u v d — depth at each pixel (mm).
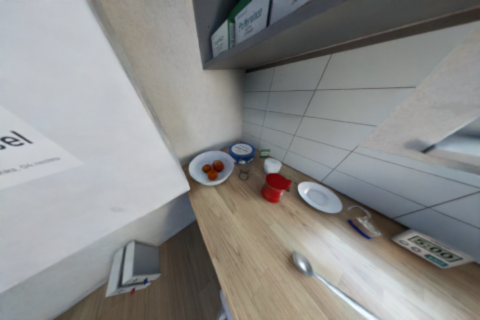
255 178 522
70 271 594
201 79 467
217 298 713
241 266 274
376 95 265
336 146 372
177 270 842
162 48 351
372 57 250
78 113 139
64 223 197
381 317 200
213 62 363
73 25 108
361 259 265
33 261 200
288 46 256
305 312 212
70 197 181
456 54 186
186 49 387
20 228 165
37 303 579
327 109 353
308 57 342
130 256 663
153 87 389
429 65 204
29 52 103
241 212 389
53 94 122
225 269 272
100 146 169
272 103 510
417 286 225
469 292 214
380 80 253
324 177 446
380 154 297
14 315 539
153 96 403
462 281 225
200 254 911
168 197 320
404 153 267
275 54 320
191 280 791
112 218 248
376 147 301
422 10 156
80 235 226
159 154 233
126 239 714
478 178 208
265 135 629
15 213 154
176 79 416
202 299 715
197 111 533
